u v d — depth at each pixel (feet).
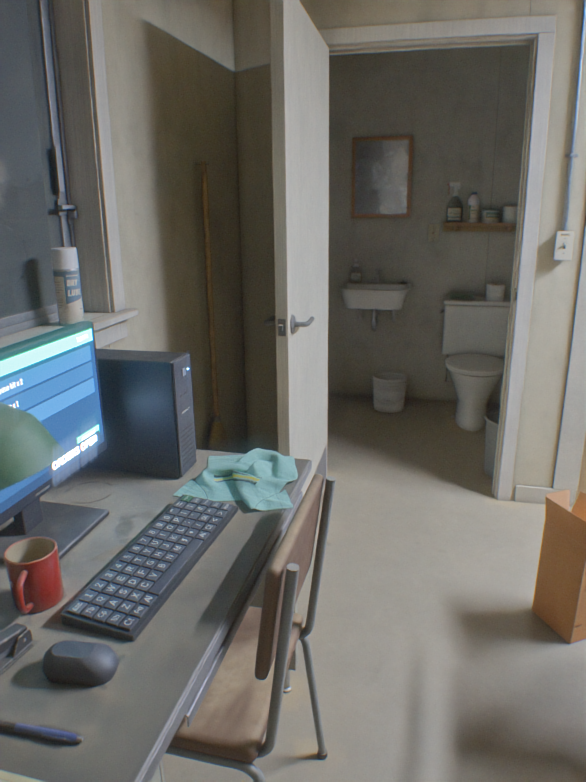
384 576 7.499
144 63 5.971
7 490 3.453
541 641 6.294
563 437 8.833
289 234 6.246
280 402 6.687
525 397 8.839
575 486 9.003
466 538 8.320
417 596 7.097
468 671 5.911
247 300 9.452
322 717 5.401
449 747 5.055
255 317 9.503
